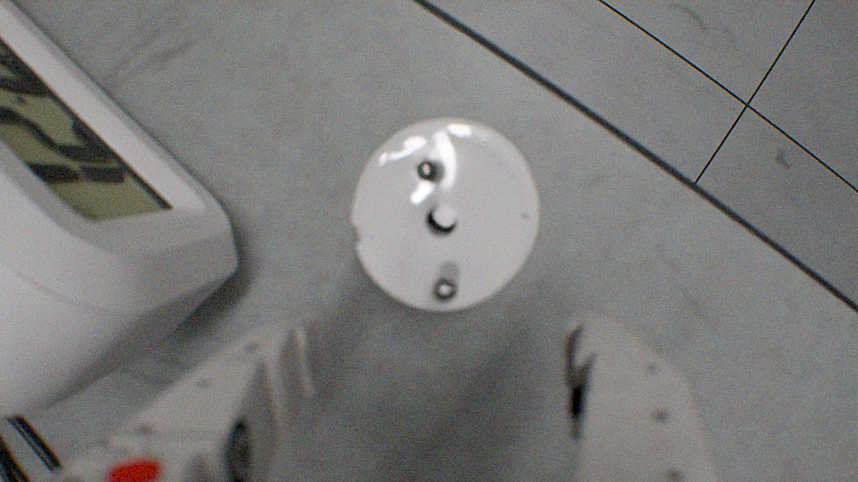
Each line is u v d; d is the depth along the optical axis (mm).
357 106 166
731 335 169
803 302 167
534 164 166
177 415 69
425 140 122
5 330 92
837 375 169
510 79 164
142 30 166
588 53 915
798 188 922
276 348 85
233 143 169
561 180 166
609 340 84
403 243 125
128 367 177
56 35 168
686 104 917
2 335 92
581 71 919
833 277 934
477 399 174
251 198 170
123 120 155
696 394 171
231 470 67
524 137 165
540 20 913
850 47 895
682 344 169
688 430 65
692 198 165
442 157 123
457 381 173
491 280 125
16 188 94
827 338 168
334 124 167
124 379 178
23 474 182
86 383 118
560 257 168
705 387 171
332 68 166
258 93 167
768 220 930
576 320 92
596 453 62
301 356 94
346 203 169
